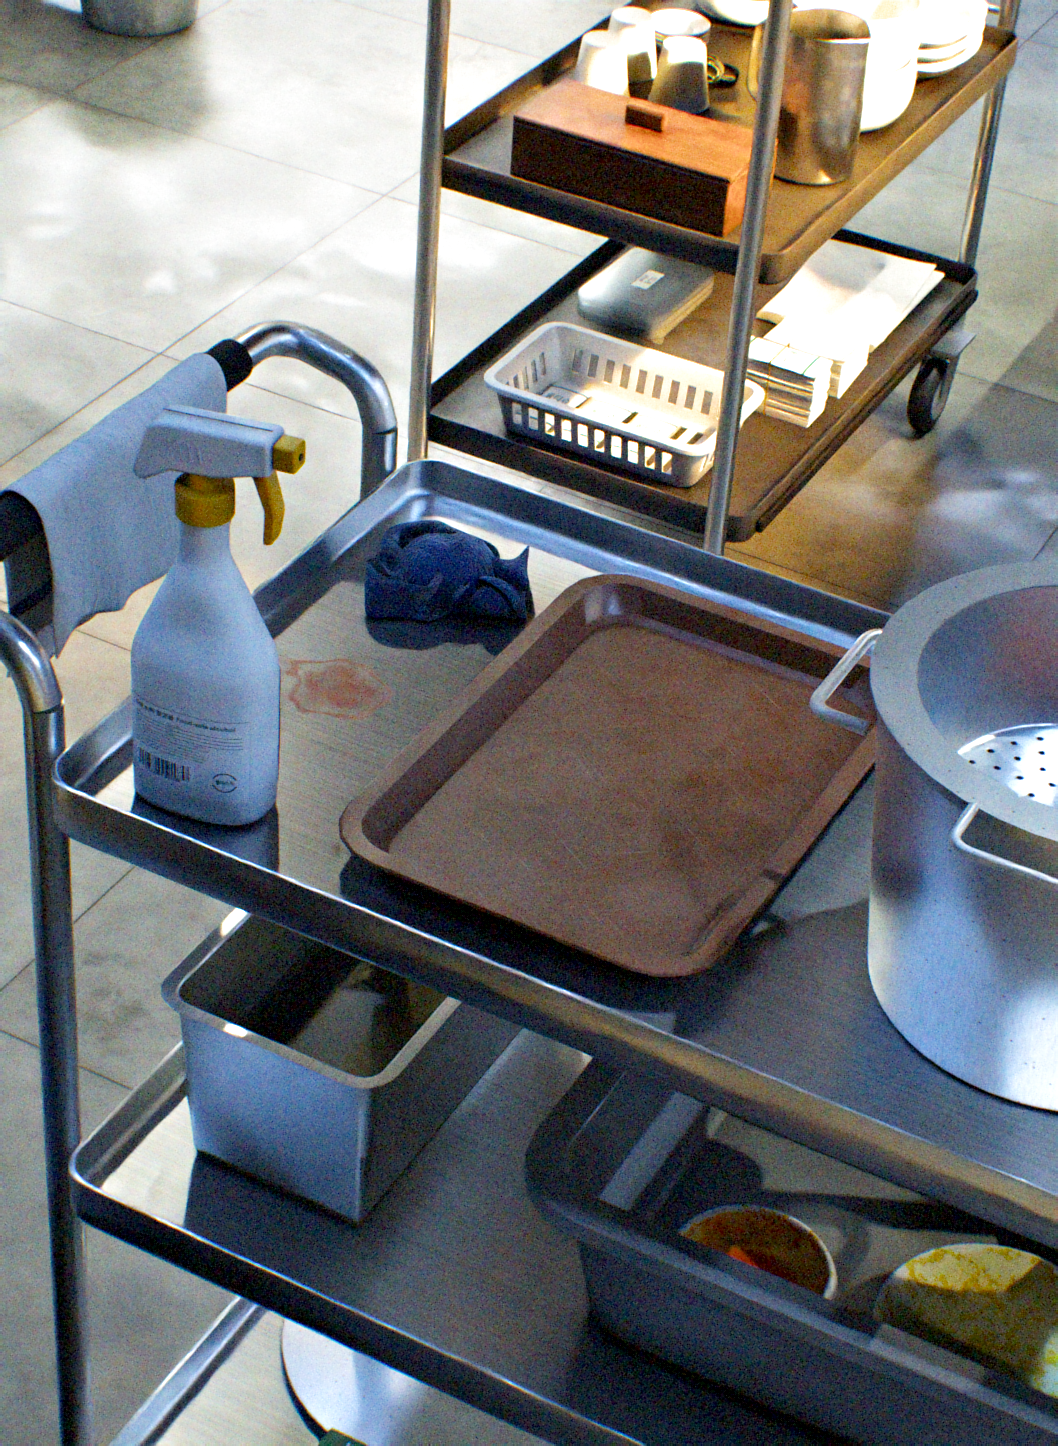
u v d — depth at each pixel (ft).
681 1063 5.038
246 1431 7.069
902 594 11.541
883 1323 5.460
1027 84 15.812
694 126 10.345
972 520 12.040
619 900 5.445
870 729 5.895
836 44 10.229
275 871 5.453
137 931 9.547
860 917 5.465
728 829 5.646
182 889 9.738
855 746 5.883
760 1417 5.839
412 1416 7.073
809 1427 5.827
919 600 5.165
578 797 5.695
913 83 10.899
